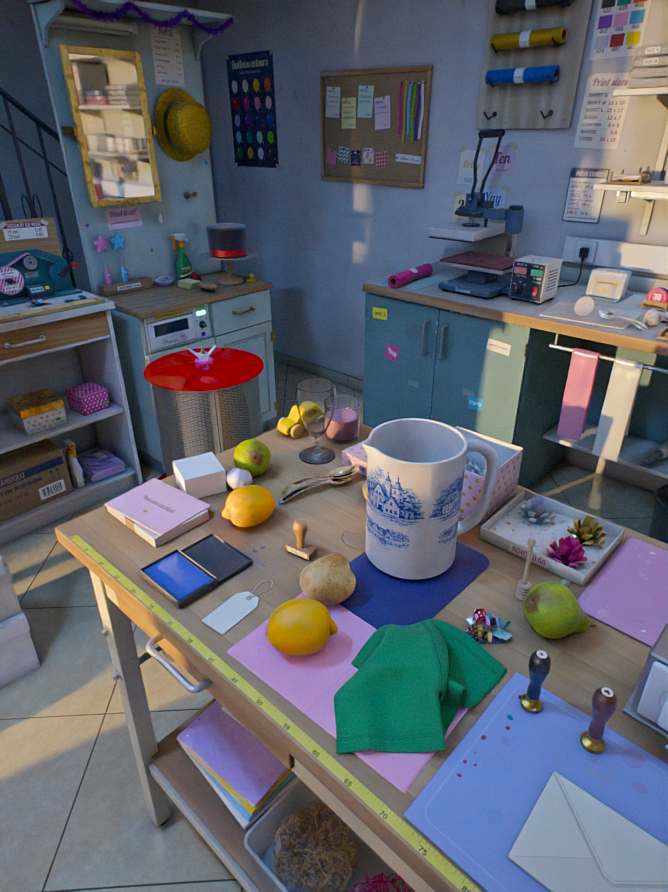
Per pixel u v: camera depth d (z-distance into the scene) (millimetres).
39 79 3214
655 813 637
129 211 2745
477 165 2831
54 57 2347
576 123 2490
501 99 2643
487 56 2622
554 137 2565
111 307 2441
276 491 1185
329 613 891
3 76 3097
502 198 2804
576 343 2666
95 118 2435
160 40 2615
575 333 2133
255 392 1961
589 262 2601
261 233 4010
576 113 2478
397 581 949
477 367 2484
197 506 1101
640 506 2711
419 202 3110
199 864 1427
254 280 2973
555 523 1084
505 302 2405
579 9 2340
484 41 2626
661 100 2130
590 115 2446
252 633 857
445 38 2735
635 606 899
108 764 1643
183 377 1884
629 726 729
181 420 1875
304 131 3462
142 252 2854
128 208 2738
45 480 2553
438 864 596
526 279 2357
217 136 3970
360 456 1240
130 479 2852
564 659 816
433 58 2802
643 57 2137
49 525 2604
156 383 1841
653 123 2315
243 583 950
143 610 913
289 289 4016
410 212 3167
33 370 2682
